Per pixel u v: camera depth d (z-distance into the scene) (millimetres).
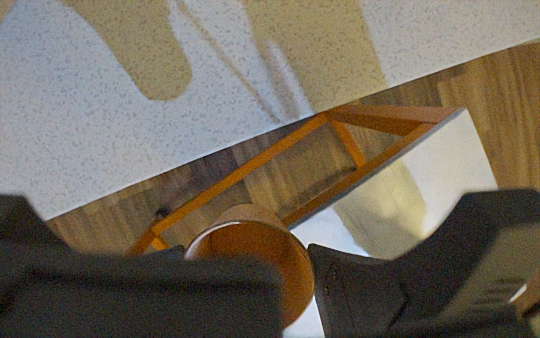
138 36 242
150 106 255
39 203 271
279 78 253
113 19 238
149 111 256
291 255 168
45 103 251
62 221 1240
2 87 246
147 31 242
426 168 332
